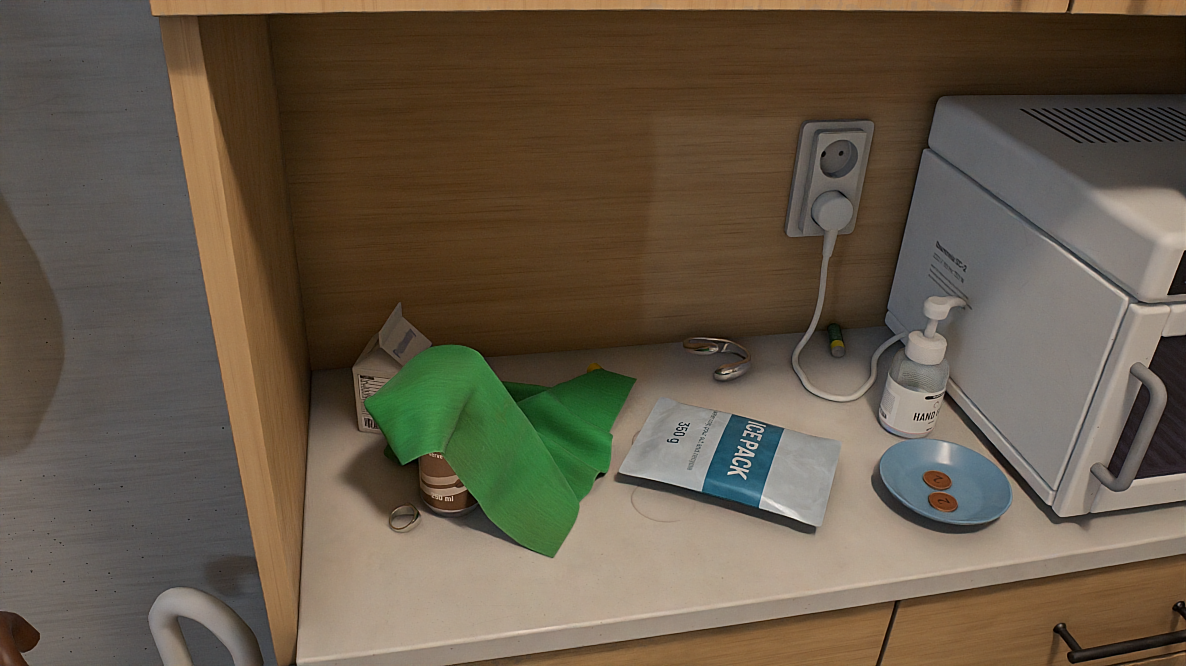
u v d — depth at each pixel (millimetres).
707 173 915
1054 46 923
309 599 684
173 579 1044
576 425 836
